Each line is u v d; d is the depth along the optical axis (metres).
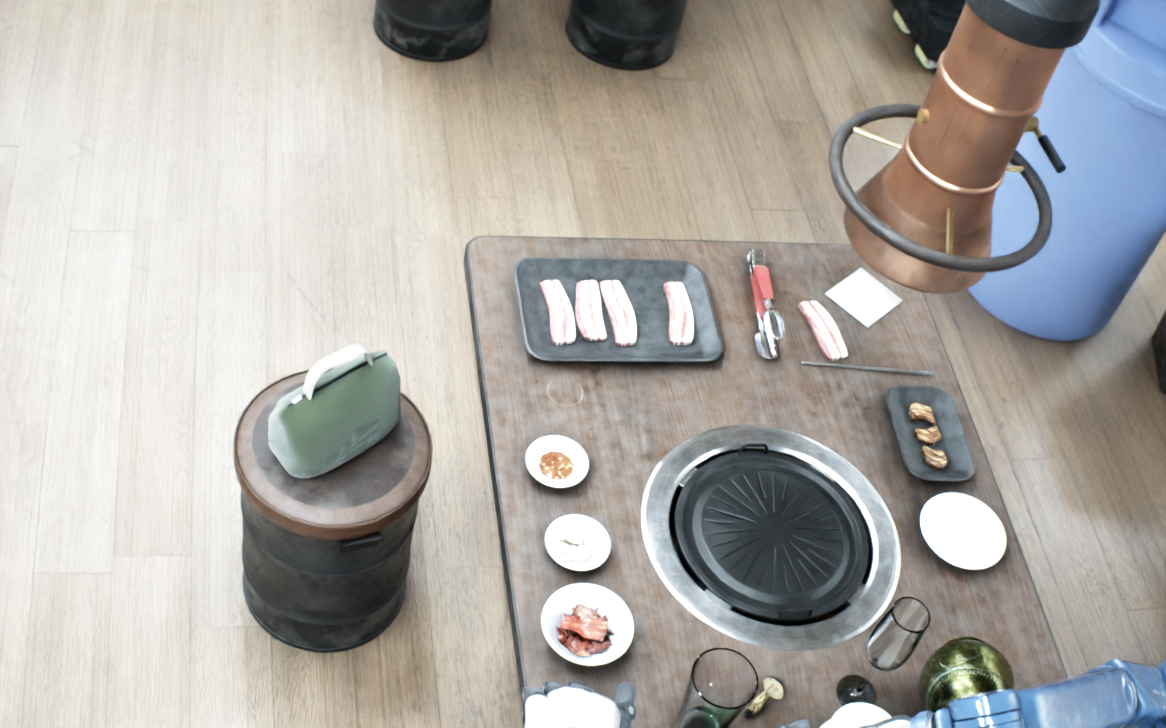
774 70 4.057
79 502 2.755
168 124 3.485
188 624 2.631
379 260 3.312
